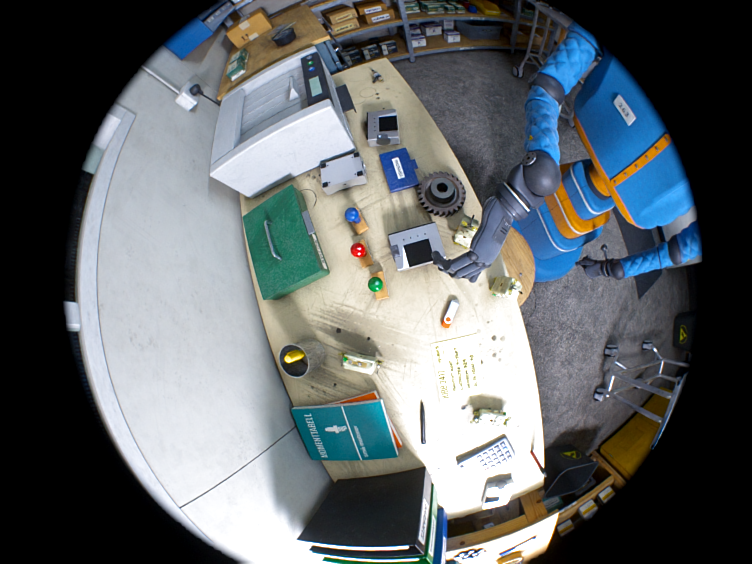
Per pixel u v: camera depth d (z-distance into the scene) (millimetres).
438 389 556
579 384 1094
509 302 545
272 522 283
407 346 578
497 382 532
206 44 457
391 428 545
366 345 594
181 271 415
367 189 626
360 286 608
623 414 939
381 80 647
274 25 634
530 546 269
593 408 1037
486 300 555
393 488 467
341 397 593
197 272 468
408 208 604
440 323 569
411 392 566
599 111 300
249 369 535
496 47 1273
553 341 1167
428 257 552
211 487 228
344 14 880
